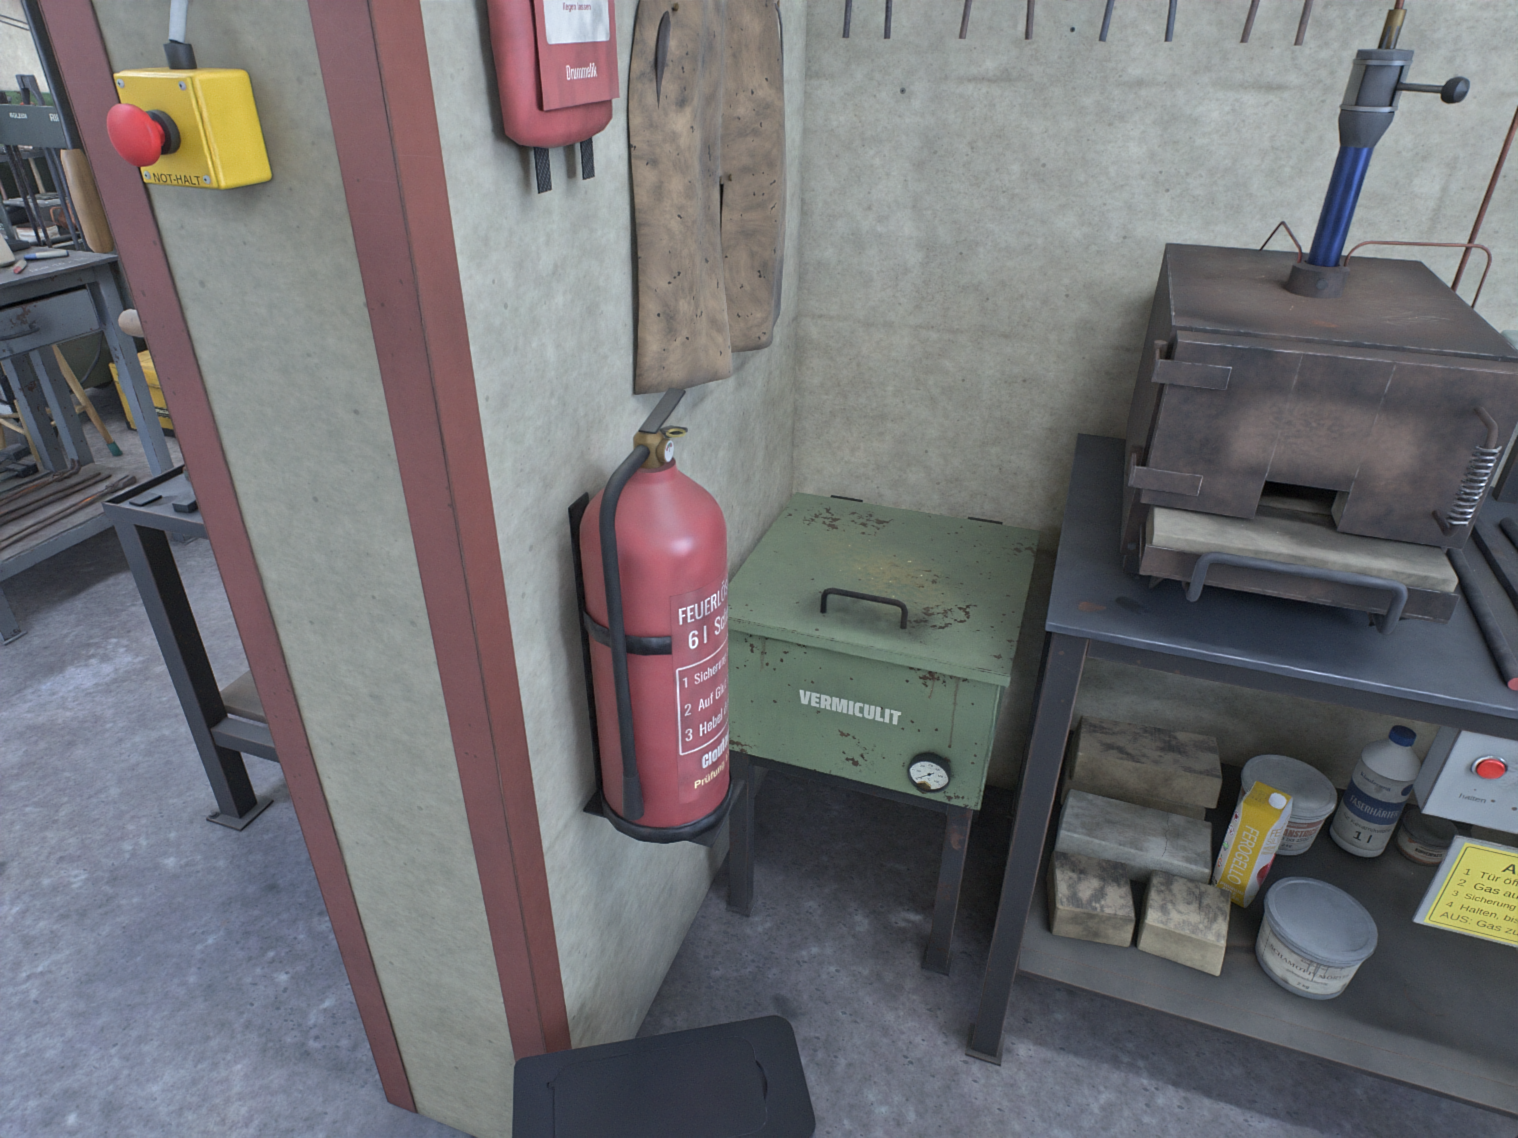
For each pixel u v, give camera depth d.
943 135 1.472
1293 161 1.336
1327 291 1.101
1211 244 1.419
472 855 1.064
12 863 1.837
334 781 1.087
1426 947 1.428
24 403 2.843
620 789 1.118
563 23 0.774
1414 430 0.938
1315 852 1.588
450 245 0.754
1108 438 1.569
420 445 0.802
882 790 1.495
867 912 1.747
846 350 1.688
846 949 1.679
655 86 0.991
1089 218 1.458
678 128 1.021
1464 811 1.049
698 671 1.032
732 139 1.206
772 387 1.623
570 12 0.780
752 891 1.752
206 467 0.906
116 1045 1.517
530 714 1.018
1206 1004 1.344
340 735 1.041
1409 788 1.504
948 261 1.558
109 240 1.299
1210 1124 1.418
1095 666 1.816
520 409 0.896
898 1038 1.534
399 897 1.157
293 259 0.759
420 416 0.787
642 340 1.084
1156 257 1.452
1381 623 0.965
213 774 1.879
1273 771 1.607
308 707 1.037
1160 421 1.015
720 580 1.010
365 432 0.820
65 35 0.729
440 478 0.812
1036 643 1.836
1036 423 1.635
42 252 2.500
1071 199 1.454
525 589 0.963
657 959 1.574
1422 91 0.979
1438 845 1.536
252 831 1.912
